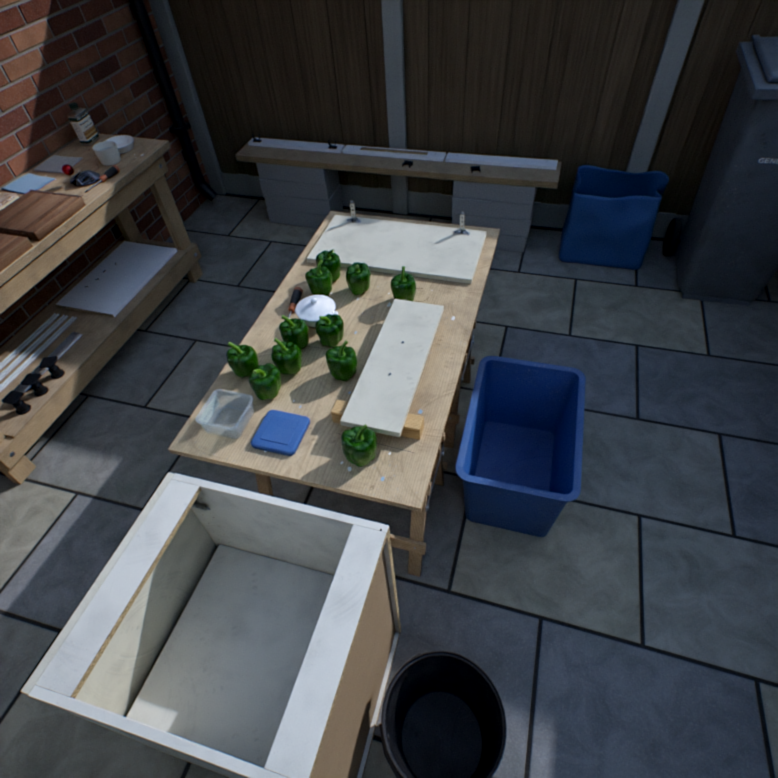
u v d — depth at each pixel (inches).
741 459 82.23
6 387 89.20
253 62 119.57
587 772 57.84
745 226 93.38
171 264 110.63
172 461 88.10
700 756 58.33
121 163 96.25
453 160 115.58
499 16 100.25
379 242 75.95
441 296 68.23
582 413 72.53
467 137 118.22
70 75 101.12
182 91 128.51
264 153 123.99
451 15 102.28
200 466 87.10
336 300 68.93
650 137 106.76
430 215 134.44
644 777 57.36
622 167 113.69
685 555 72.79
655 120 104.40
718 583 70.14
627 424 87.76
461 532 76.75
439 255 72.98
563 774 57.82
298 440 53.46
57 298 104.83
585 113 108.22
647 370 95.37
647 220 106.19
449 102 113.60
